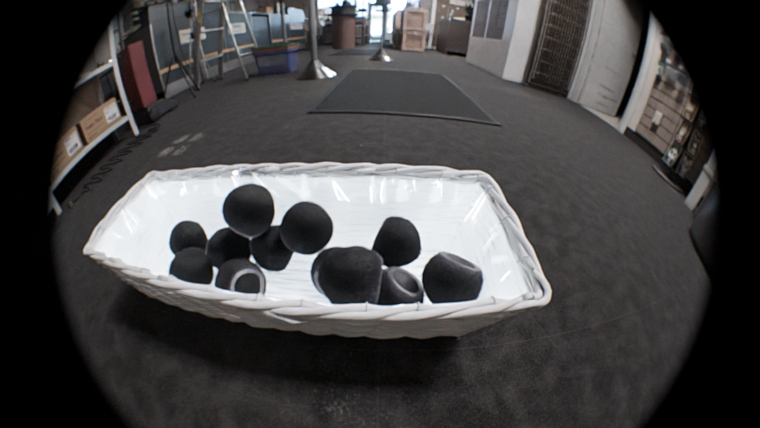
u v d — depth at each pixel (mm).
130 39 1010
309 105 1014
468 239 308
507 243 233
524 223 472
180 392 189
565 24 1491
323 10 8926
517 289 207
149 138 836
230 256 298
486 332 297
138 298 274
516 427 193
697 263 346
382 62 2372
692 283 295
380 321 167
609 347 250
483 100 1279
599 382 211
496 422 203
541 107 1410
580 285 349
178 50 1561
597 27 1384
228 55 2484
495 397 228
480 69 2776
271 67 1808
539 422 191
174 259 259
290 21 4126
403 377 253
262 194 276
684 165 671
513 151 747
